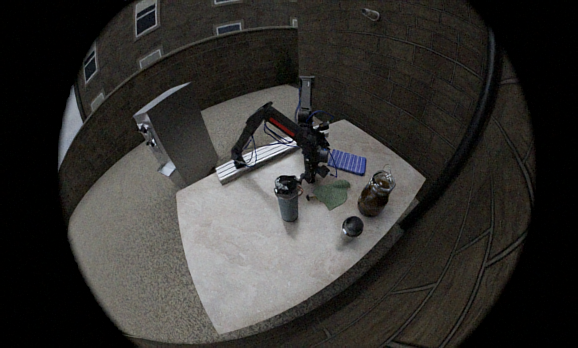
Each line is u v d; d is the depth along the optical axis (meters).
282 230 0.675
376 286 0.549
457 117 0.822
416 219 1.291
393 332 0.136
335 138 1.141
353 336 0.220
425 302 0.153
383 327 0.181
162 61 2.169
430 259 0.320
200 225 0.674
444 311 0.077
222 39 2.789
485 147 0.323
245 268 0.545
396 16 0.765
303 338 0.369
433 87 0.935
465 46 0.349
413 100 1.225
